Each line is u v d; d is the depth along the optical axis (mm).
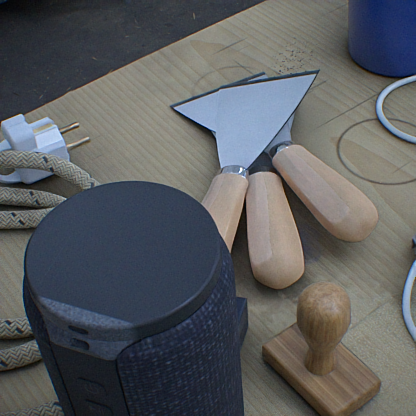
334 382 447
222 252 324
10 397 470
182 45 697
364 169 582
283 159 558
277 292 513
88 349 300
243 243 542
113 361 299
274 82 617
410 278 500
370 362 473
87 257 315
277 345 466
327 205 512
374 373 452
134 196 336
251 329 495
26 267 313
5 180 585
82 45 2285
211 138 614
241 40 697
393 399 455
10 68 2234
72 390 328
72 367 314
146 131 623
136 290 303
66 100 655
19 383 477
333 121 619
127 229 324
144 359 300
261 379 470
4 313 513
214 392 339
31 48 2293
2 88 2174
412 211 552
